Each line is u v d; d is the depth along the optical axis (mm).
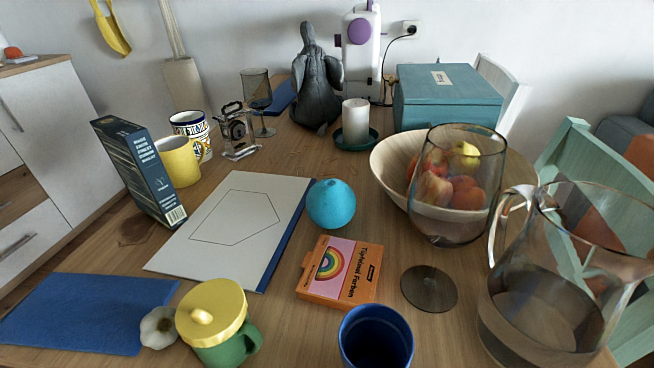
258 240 514
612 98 1243
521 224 524
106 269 483
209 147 752
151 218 583
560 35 1151
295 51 1359
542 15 1126
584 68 1200
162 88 1587
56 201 1499
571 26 1130
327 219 488
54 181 1484
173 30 1372
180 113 734
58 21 1475
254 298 427
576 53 1176
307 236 524
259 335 328
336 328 385
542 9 1116
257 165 732
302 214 573
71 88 1537
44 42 1554
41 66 1384
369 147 747
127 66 1549
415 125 689
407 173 593
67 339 386
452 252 479
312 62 813
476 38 1206
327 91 837
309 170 702
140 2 1354
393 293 423
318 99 826
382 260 472
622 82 1205
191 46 1430
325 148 787
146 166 475
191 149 648
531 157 1449
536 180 474
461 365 342
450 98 644
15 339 389
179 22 1375
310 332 382
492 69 1013
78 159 1596
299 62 794
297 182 654
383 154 598
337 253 463
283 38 1335
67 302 429
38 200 1419
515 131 1391
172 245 514
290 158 752
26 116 1349
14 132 1309
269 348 368
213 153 793
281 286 441
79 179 1608
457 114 661
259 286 437
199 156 738
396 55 1294
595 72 1201
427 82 740
